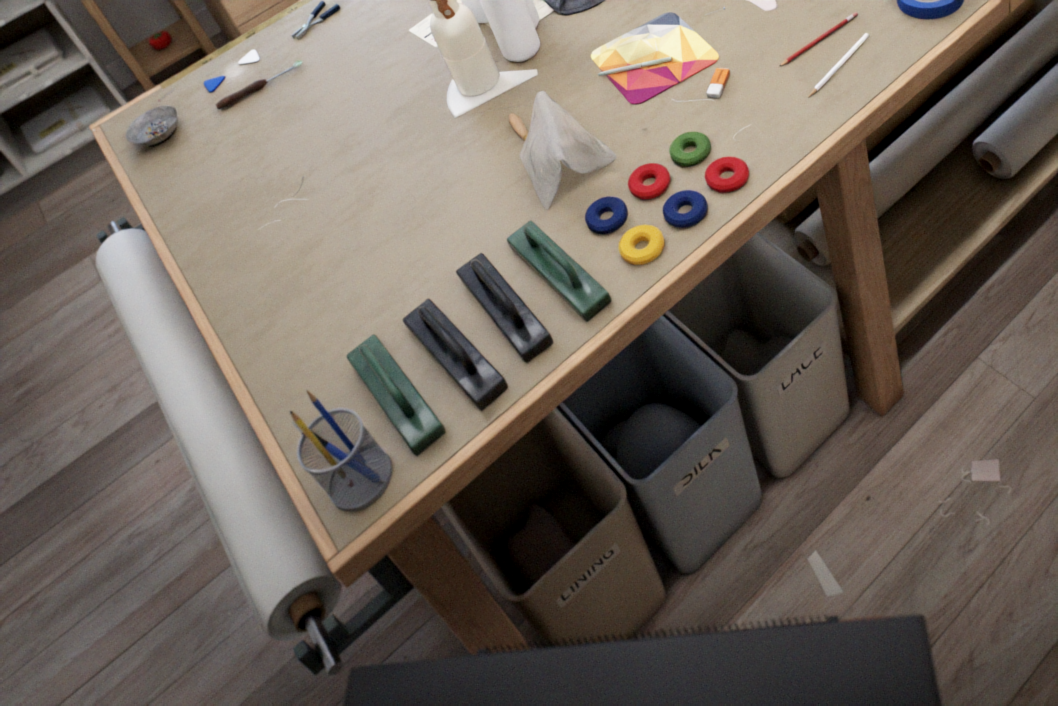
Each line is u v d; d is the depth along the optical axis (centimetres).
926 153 229.3
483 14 198.0
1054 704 168.7
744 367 220.2
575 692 81.2
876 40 170.6
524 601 163.7
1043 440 202.2
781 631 81.2
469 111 180.8
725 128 162.8
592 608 177.8
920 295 211.0
